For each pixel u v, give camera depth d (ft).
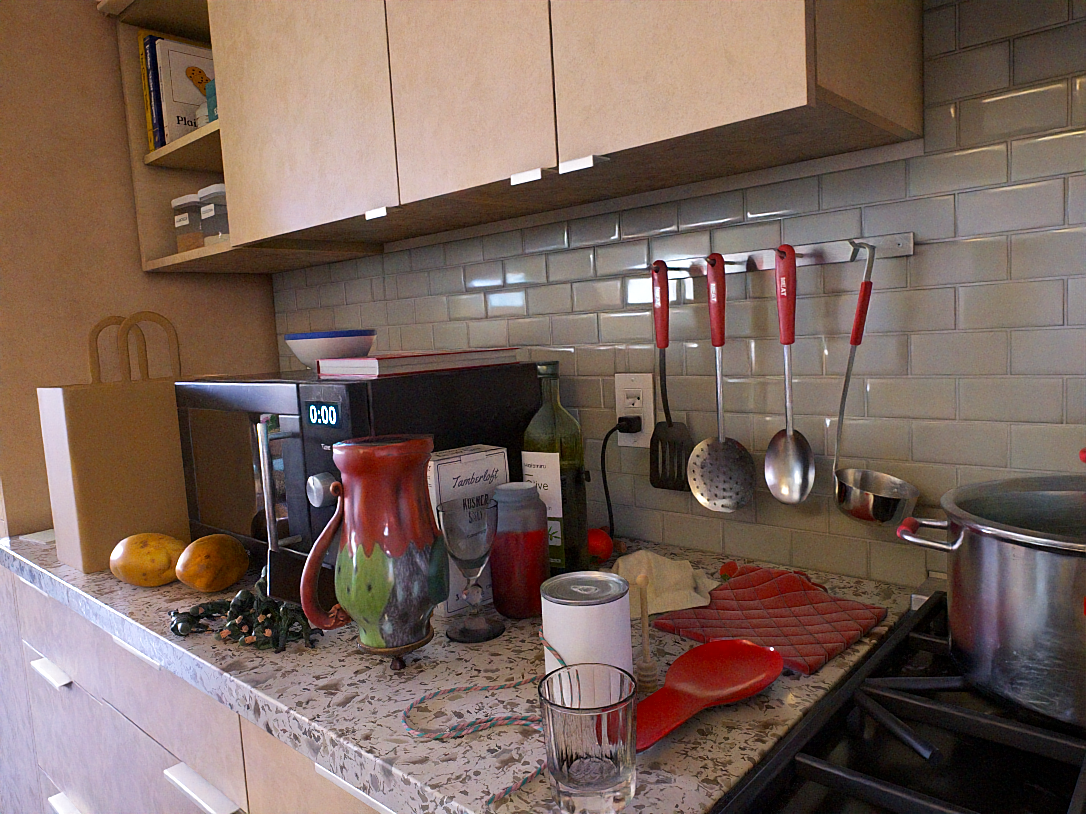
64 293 5.075
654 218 3.686
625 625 2.195
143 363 4.550
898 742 2.055
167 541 3.665
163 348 5.556
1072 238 2.588
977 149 2.746
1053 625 1.784
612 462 4.024
